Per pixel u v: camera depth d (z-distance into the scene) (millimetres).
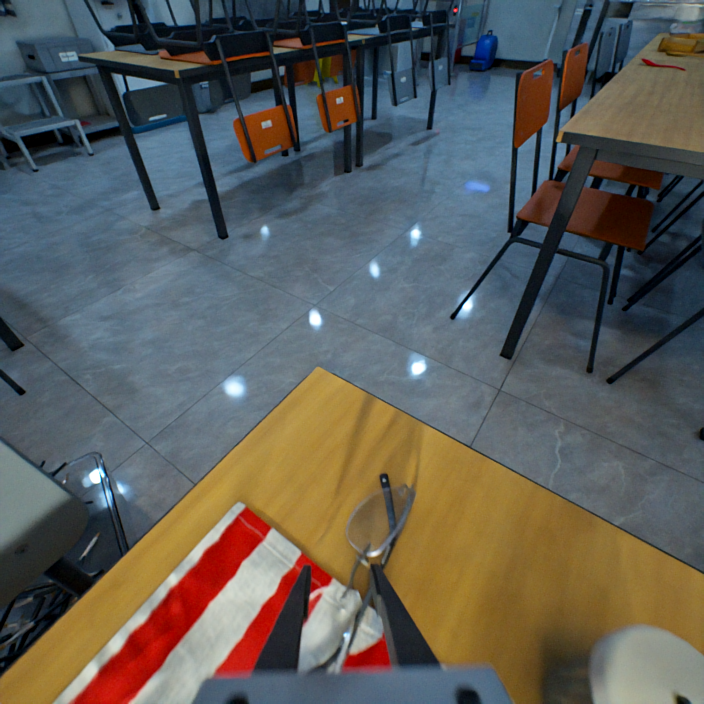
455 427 1162
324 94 1987
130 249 1934
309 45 1883
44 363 1356
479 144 3164
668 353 1392
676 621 201
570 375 1315
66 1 2935
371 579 198
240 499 248
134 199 2377
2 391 1263
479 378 1305
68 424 1169
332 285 1704
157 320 1528
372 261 1850
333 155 2972
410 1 4217
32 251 1919
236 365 1349
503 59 5857
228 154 2993
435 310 1575
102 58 1666
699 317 1045
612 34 1942
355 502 247
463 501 247
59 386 1279
